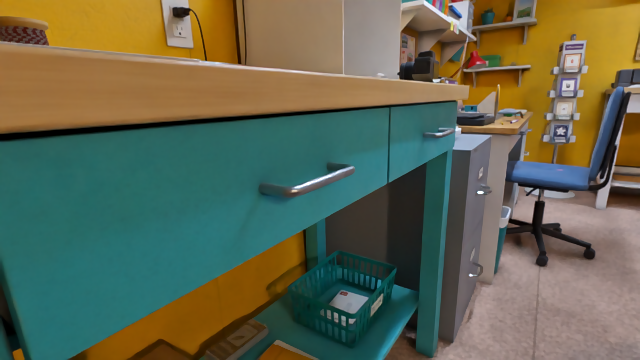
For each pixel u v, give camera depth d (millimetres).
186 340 921
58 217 171
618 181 2505
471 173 1050
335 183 401
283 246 1232
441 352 1134
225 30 901
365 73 1076
